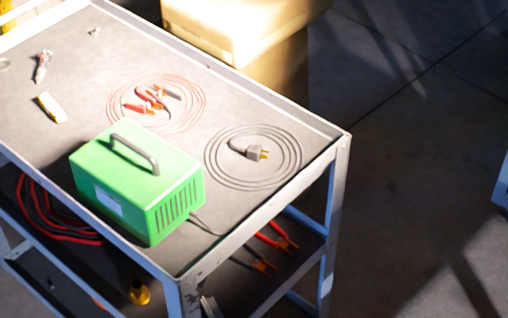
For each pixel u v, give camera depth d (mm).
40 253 2205
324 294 1897
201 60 1720
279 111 1613
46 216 1837
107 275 1708
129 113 1610
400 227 2453
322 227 1768
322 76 3029
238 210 1409
